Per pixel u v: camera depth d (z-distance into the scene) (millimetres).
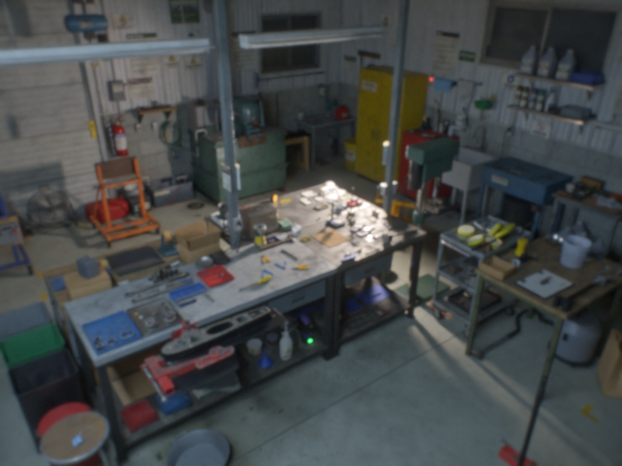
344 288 5086
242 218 4383
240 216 4404
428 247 6151
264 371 4041
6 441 3610
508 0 5897
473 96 6607
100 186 5858
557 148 5892
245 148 6885
